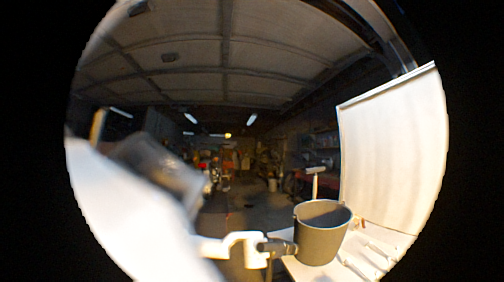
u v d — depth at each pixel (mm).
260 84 1667
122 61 683
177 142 4886
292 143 3810
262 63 1207
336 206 482
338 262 253
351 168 748
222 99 2203
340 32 578
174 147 4345
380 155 513
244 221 1765
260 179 5236
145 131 2493
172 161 144
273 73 1393
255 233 280
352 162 747
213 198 1751
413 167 266
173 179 124
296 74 1378
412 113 289
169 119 3995
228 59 1073
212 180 1727
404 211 238
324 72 1209
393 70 456
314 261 285
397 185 346
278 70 1326
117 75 846
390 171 417
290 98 2076
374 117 571
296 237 391
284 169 4262
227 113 3905
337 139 2025
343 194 768
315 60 1026
